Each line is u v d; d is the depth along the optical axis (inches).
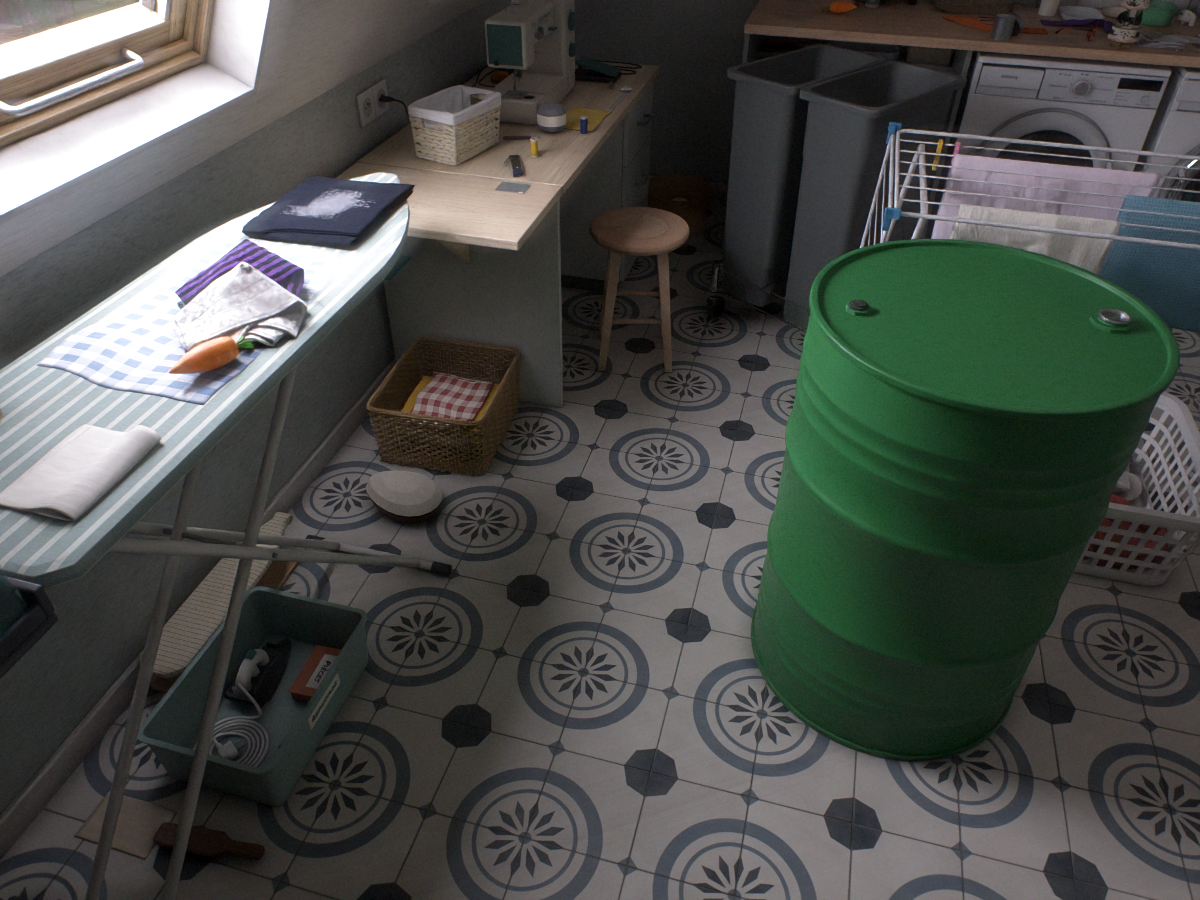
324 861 64.70
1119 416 51.59
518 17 99.88
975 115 121.72
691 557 89.76
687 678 77.92
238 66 73.44
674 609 84.23
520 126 104.92
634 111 119.11
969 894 63.25
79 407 48.90
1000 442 51.94
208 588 80.01
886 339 57.01
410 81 105.33
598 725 74.04
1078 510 56.37
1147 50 112.51
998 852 65.71
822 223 107.11
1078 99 117.08
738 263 120.52
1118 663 79.66
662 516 94.59
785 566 70.01
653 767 71.00
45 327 60.77
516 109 103.99
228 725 73.22
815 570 65.91
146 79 67.69
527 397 110.66
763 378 115.96
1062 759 71.90
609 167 121.48
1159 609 84.80
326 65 85.52
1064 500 54.95
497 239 80.54
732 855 65.34
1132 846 66.17
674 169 163.25
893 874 64.33
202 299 54.95
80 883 63.28
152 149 65.29
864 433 56.64
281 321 54.80
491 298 103.19
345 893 62.90
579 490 97.83
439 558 89.32
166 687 75.99
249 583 80.61
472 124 94.24
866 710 69.46
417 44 105.42
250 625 78.06
